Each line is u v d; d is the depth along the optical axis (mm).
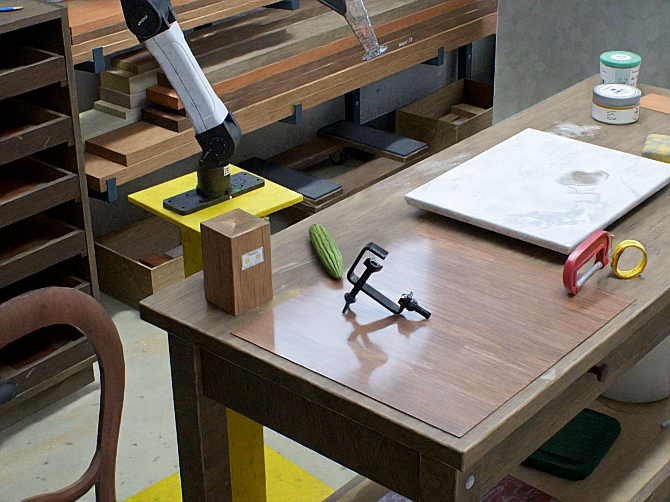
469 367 1771
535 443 1856
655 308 1966
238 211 1943
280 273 2050
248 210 2215
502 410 1675
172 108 3312
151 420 2971
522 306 1932
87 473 1796
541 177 2298
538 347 1819
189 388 2013
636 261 2072
